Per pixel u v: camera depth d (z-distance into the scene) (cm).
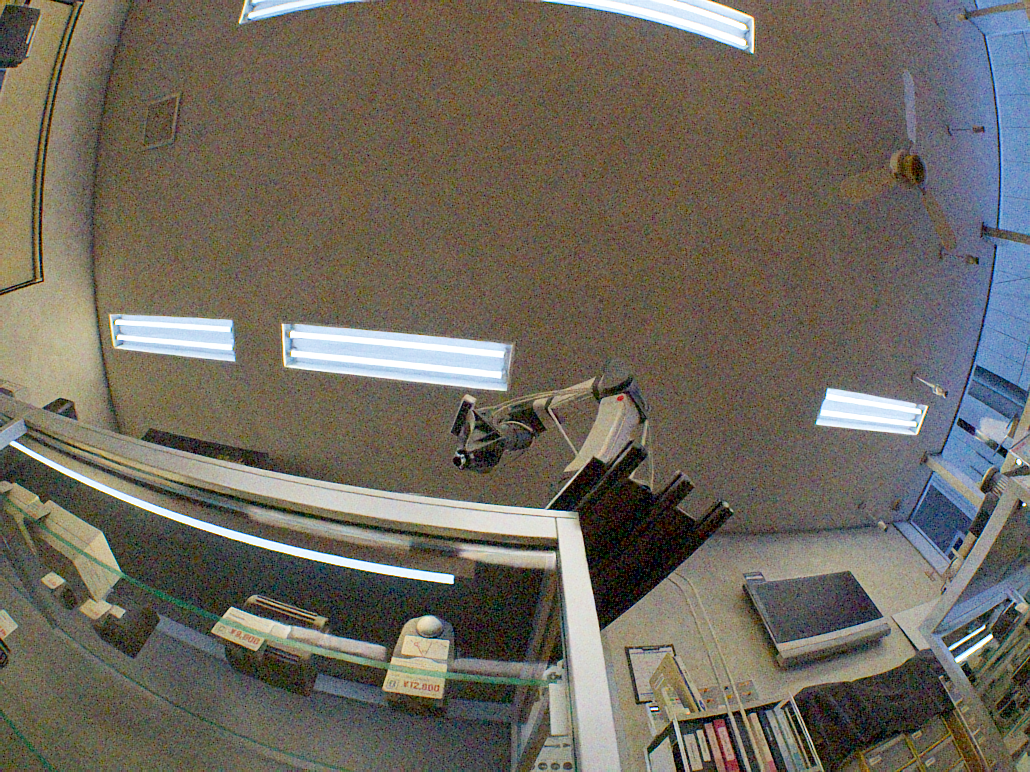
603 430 67.2
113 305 193.0
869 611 165.3
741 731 97.2
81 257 167.7
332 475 236.0
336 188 177.4
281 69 150.8
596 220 184.7
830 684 109.0
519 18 146.9
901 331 200.3
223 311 198.3
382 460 231.6
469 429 84.3
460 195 180.5
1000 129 127.8
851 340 203.7
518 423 88.5
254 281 192.9
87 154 143.5
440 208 182.7
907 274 186.3
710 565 224.6
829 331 202.1
